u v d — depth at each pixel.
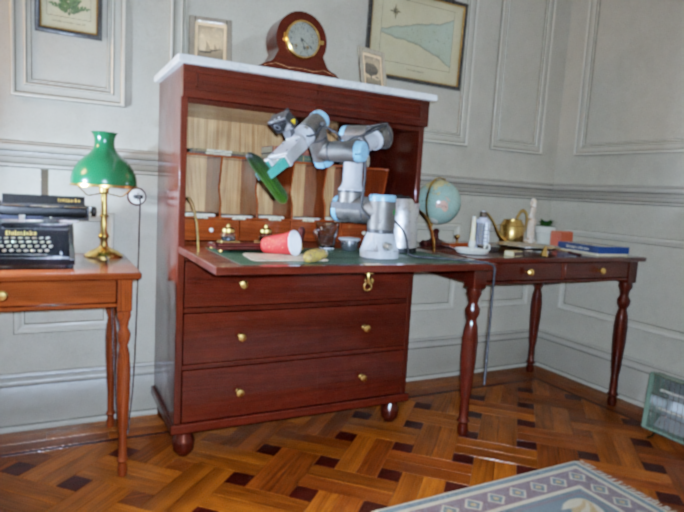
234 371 2.004
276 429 2.253
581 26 3.088
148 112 2.197
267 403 2.080
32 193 2.051
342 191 1.871
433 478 1.934
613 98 2.915
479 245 2.485
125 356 1.776
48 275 1.619
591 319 3.039
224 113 2.027
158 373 2.192
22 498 1.673
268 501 1.733
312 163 2.239
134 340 2.287
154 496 1.725
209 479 1.842
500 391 2.855
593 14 3.010
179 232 1.852
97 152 1.957
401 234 2.022
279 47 2.094
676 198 2.607
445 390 2.822
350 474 1.928
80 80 2.074
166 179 2.025
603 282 2.972
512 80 3.022
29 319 2.100
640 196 2.766
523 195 3.156
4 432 2.082
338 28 2.519
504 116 3.030
